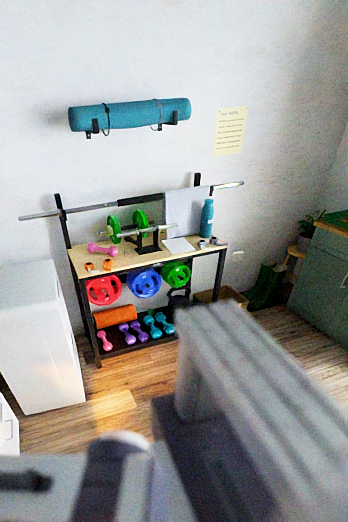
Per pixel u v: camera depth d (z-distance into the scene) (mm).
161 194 1671
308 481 267
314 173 2158
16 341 1383
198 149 1791
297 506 259
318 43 1631
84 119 1362
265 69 1630
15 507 397
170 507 501
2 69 1310
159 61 1463
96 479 380
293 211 2321
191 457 558
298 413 320
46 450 1632
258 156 1939
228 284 2612
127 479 376
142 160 1731
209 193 1748
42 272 1551
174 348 2209
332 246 1915
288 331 2269
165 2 1335
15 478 401
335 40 1648
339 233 1828
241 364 380
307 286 2191
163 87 1536
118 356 2184
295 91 1753
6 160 1526
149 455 424
